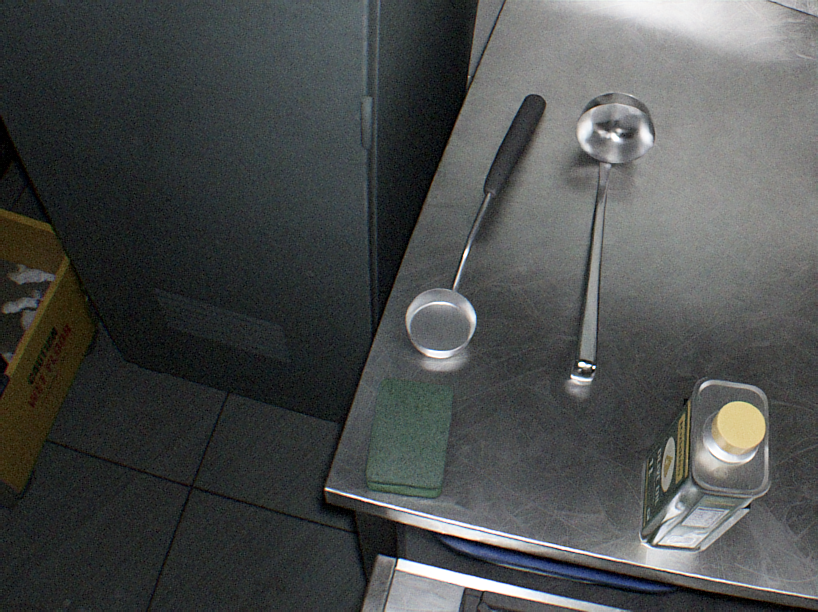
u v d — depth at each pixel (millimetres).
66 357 1354
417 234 910
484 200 896
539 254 944
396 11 850
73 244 1146
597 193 1002
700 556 826
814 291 1027
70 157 977
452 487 788
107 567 1335
